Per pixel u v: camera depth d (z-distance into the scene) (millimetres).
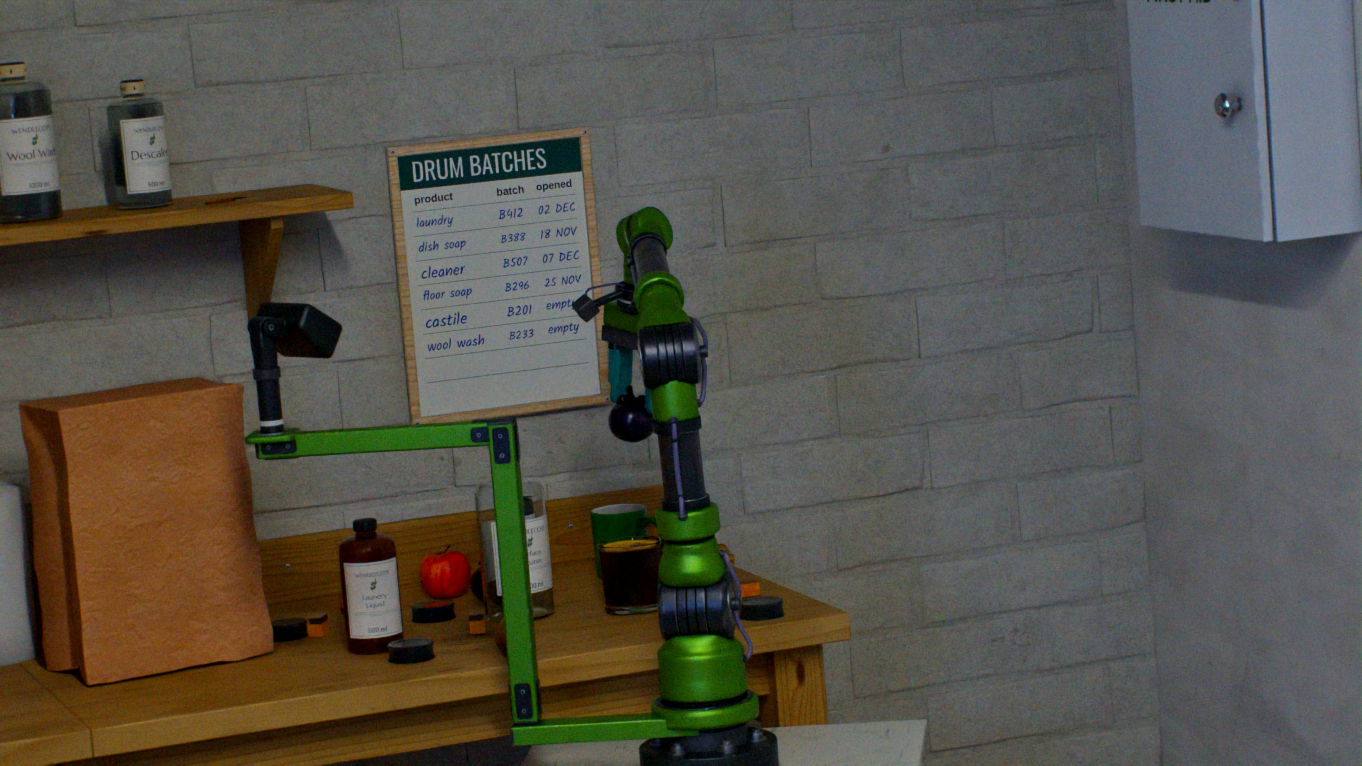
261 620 4952
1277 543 5413
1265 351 5376
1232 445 5505
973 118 5628
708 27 5472
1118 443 5765
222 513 4918
